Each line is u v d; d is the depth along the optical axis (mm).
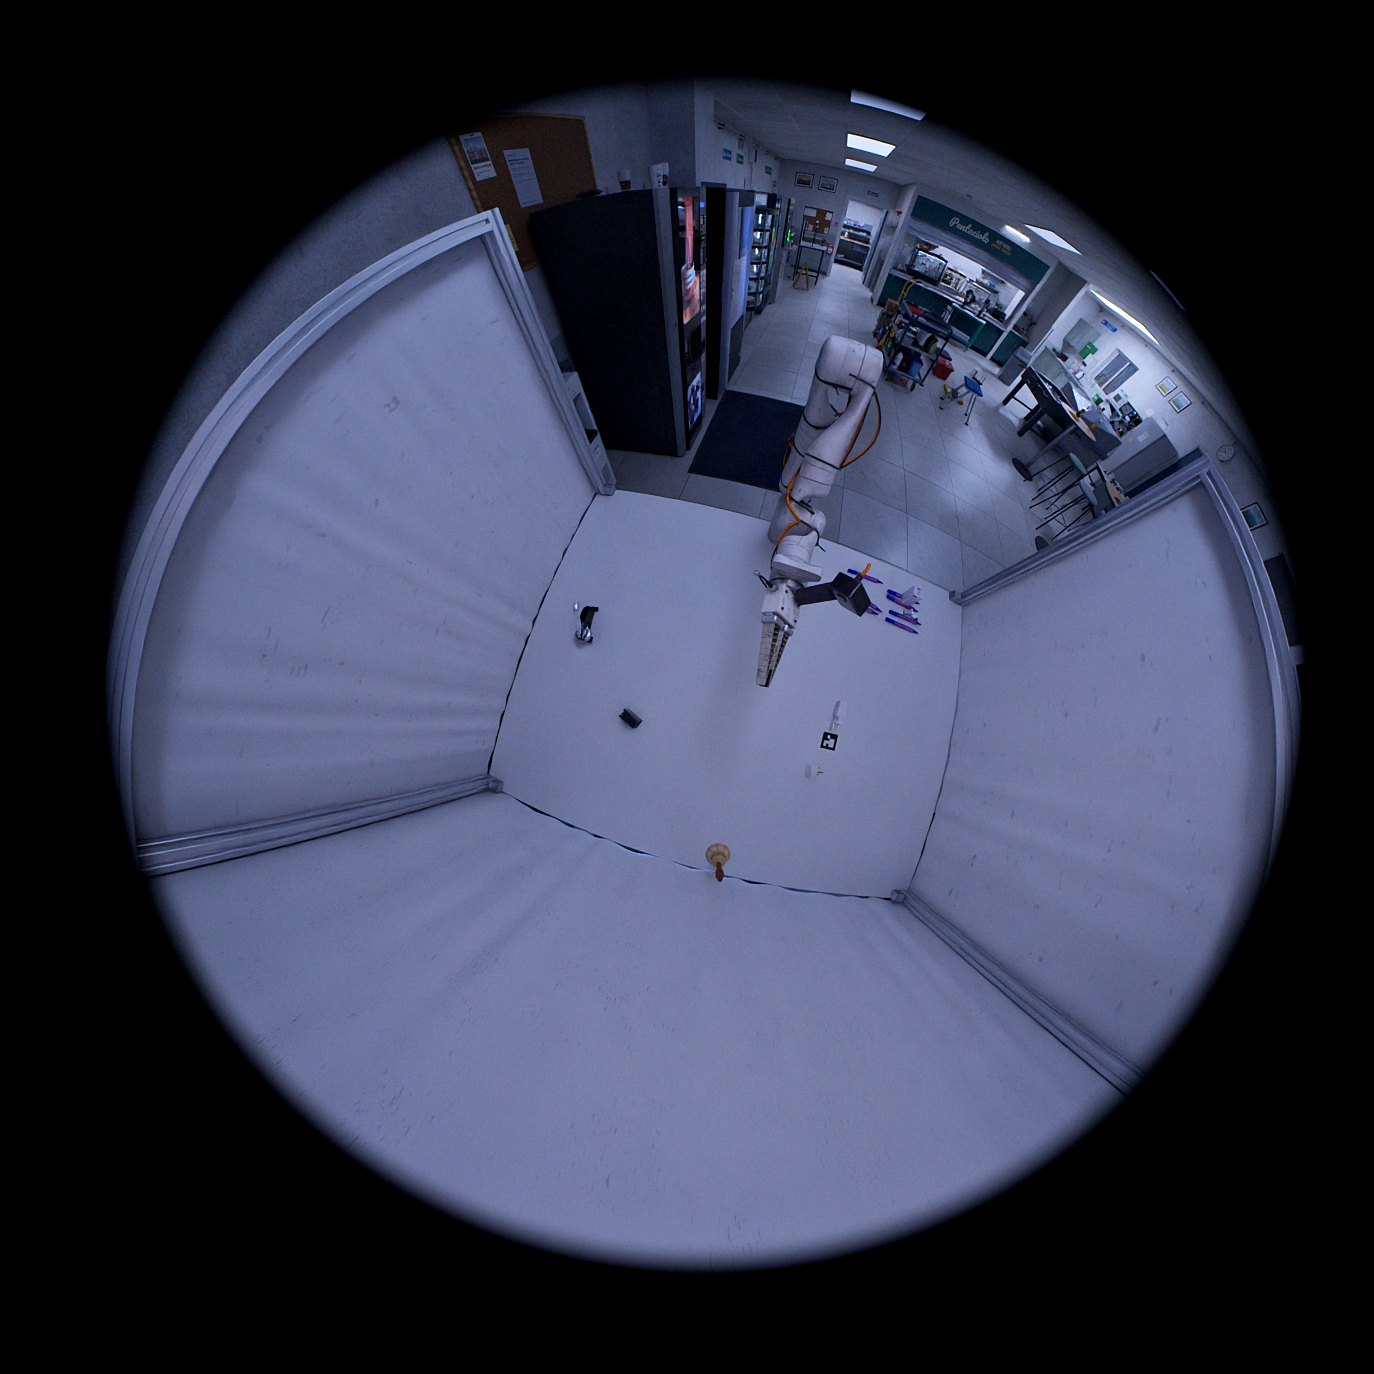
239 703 142
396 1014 119
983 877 537
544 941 364
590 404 1751
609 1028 239
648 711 910
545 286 777
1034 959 277
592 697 917
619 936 445
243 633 141
